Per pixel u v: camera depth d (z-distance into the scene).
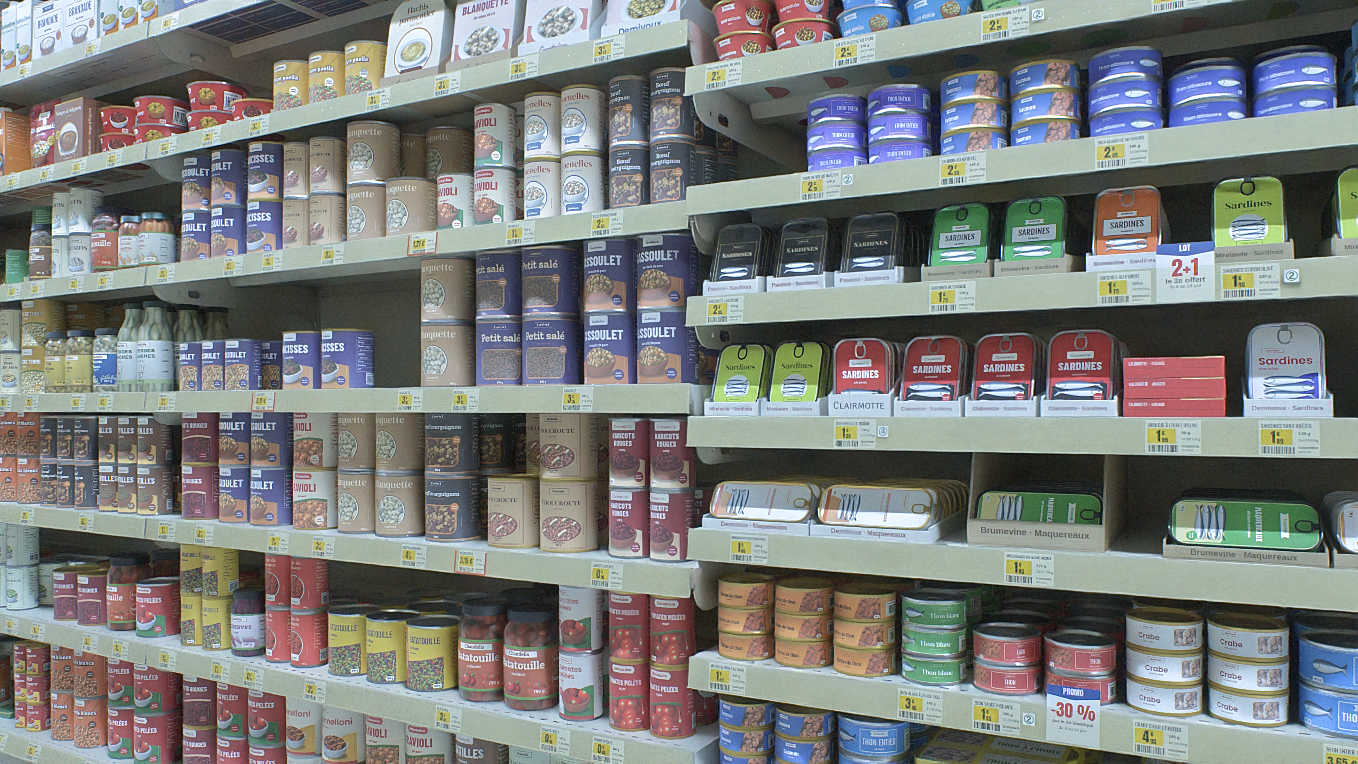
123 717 2.227
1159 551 1.202
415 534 1.823
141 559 2.264
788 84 1.520
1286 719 1.112
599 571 1.532
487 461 1.841
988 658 1.252
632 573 1.504
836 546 1.326
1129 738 1.144
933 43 1.265
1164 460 1.559
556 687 1.680
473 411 1.651
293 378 1.934
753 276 1.420
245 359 2.034
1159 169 1.317
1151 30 1.294
